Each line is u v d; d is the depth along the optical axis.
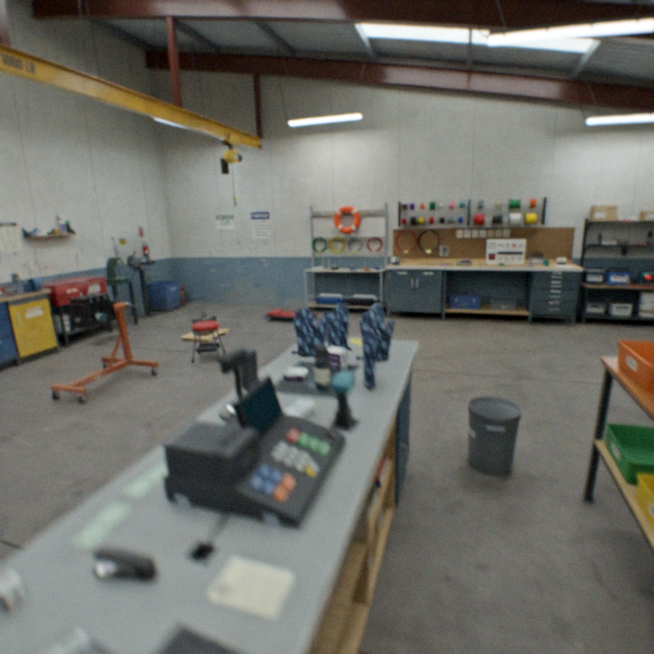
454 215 7.056
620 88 5.803
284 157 7.683
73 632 0.742
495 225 6.901
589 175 6.303
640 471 1.879
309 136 7.446
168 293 8.138
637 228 6.285
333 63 6.898
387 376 2.026
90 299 4.127
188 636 0.755
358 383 1.951
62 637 0.732
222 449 1.078
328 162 7.465
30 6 5.663
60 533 1.024
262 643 0.742
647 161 6.022
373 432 1.497
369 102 6.995
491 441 2.661
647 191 6.120
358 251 7.721
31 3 5.672
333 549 0.962
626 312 6.295
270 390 1.403
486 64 6.334
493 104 6.450
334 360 2.091
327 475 1.240
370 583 1.795
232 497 1.066
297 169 7.668
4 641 0.740
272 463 1.189
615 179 6.210
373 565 1.892
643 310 6.226
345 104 7.119
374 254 7.645
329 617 1.299
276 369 2.167
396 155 7.088
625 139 6.037
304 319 2.295
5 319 4.982
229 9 4.890
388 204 7.340
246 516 1.069
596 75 5.940
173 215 8.713
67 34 6.267
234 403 1.219
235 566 0.916
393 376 2.024
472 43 5.312
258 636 0.755
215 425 1.208
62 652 0.705
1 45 3.206
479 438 2.707
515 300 6.739
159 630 0.768
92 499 1.157
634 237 6.328
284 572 0.897
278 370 2.152
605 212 6.138
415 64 6.633
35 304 5.349
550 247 6.713
